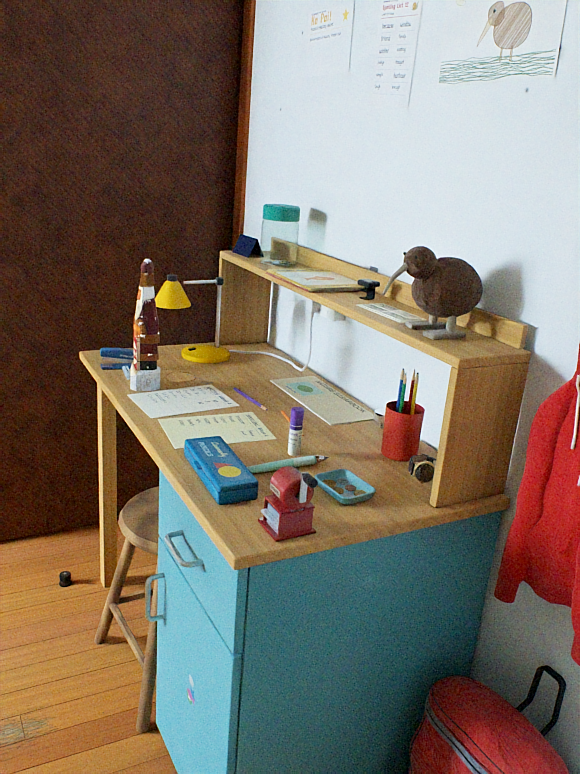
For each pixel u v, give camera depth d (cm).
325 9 169.1
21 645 185.5
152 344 163.2
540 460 111.5
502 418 122.4
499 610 134.8
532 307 121.0
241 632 110.5
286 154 193.2
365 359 167.9
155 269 222.5
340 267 169.5
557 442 109.5
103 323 220.6
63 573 210.8
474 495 125.6
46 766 151.2
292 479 107.0
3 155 192.5
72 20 189.3
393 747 138.1
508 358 118.2
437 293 121.0
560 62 111.1
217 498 117.3
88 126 199.9
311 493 108.6
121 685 175.0
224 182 223.5
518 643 131.1
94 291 216.1
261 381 177.6
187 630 131.3
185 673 134.9
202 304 233.7
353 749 132.5
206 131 215.6
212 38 207.4
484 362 116.0
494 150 125.4
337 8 164.6
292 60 185.6
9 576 212.9
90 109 198.7
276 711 119.5
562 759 123.8
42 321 211.9
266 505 112.0
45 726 161.2
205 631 122.1
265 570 108.1
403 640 128.6
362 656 124.9
